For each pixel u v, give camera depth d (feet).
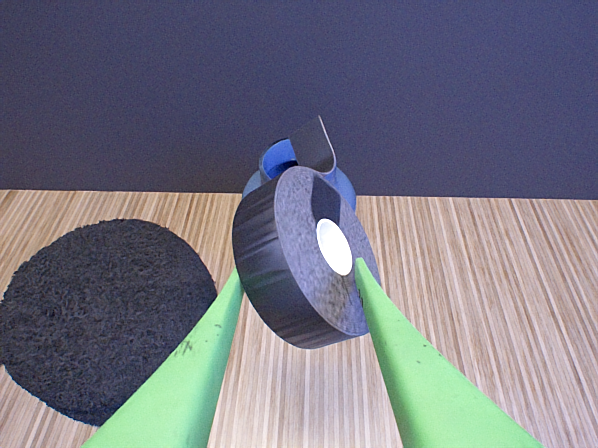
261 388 1.467
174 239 1.530
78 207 2.031
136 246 1.467
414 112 1.621
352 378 1.485
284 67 1.478
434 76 1.486
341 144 1.775
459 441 0.260
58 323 1.245
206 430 0.324
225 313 0.435
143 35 1.396
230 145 1.803
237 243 0.525
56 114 1.692
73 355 1.189
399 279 1.746
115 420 0.289
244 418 1.404
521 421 1.386
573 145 1.731
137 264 1.404
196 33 1.384
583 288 1.706
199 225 1.948
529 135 1.695
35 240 1.903
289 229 0.509
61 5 1.319
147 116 1.685
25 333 1.237
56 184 2.065
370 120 1.662
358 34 1.367
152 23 1.360
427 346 0.361
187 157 1.874
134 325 1.257
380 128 1.694
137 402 0.305
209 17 1.337
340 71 1.484
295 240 0.510
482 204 2.009
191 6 1.309
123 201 2.052
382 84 1.522
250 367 1.516
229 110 1.646
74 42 1.425
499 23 1.318
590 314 1.631
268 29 1.364
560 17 1.294
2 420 1.407
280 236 0.486
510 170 1.868
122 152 1.862
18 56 1.476
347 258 0.622
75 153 1.877
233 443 1.355
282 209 0.515
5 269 1.803
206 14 1.329
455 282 1.733
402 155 1.816
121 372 1.191
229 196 2.064
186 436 0.281
